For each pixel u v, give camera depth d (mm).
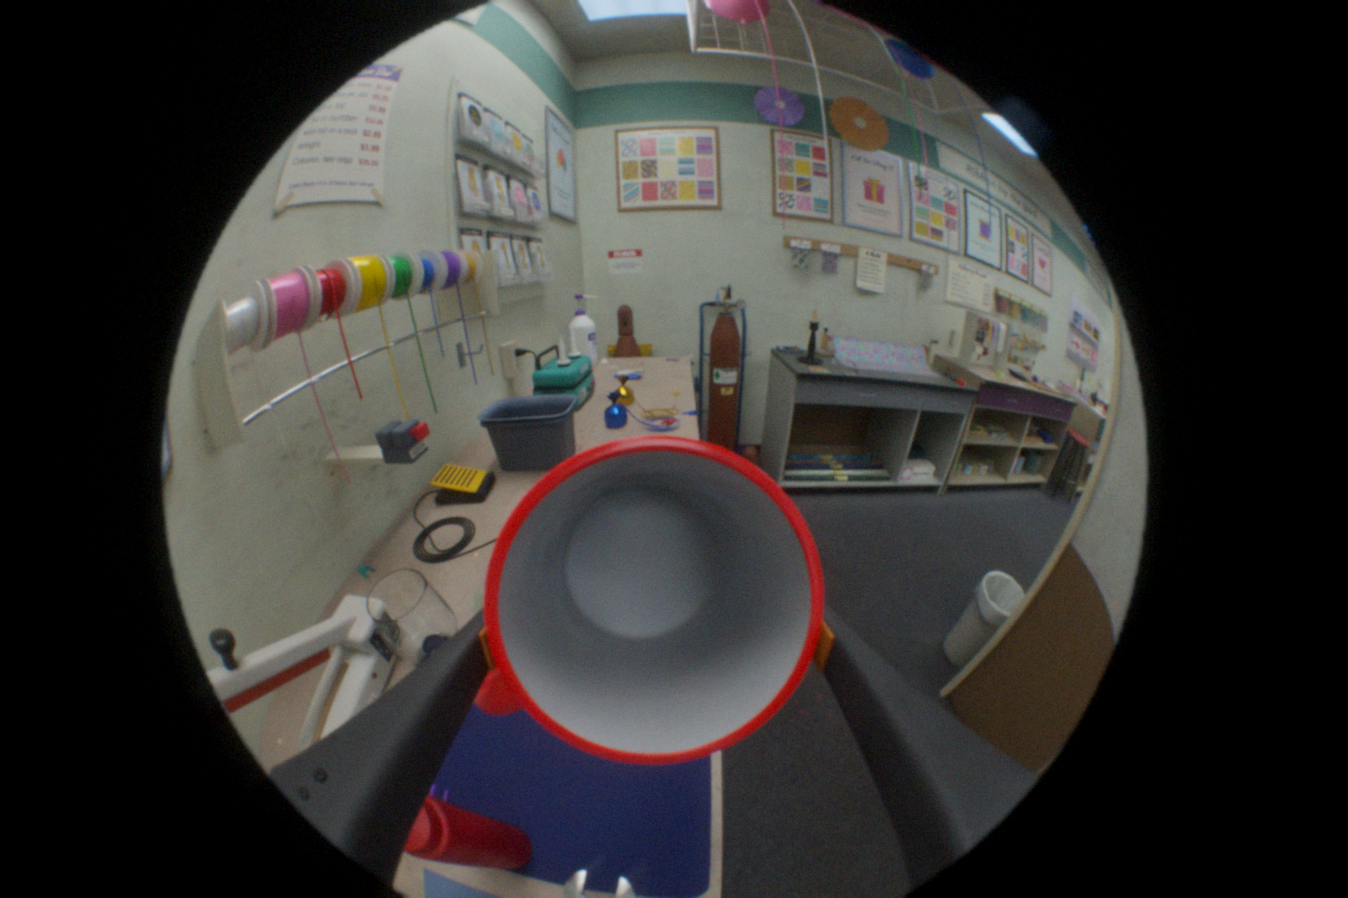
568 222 1631
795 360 1897
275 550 321
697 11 427
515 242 1041
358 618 318
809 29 623
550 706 72
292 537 360
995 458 2073
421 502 672
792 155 1507
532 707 67
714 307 2080
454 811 130
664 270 1979
